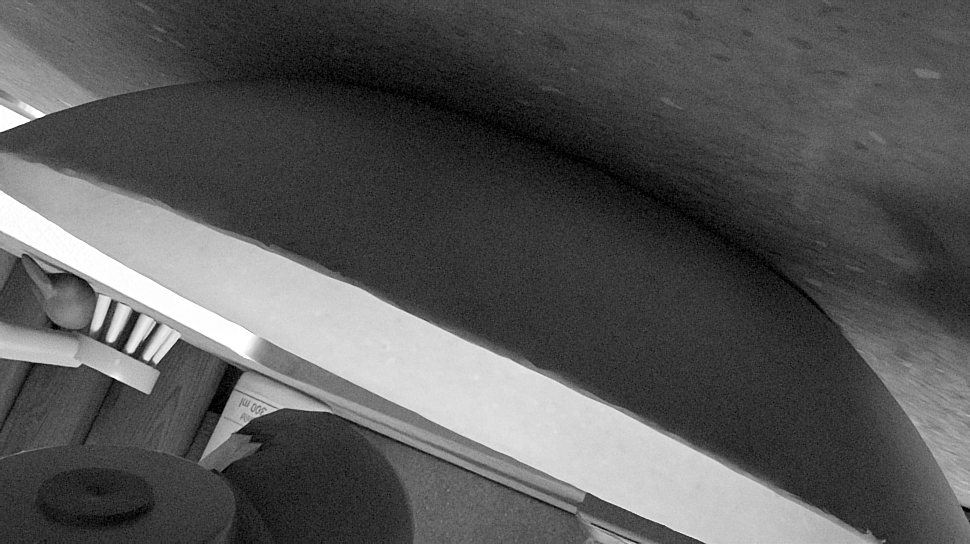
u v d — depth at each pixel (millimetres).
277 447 113
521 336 110
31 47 214
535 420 219
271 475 109
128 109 134
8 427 1548
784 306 133
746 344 122
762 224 133
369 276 110
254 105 132
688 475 208
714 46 99
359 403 722
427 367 219
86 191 181
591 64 113
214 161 121
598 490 219
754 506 201
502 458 634
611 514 272
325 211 115
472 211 119
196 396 1279
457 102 140
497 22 114
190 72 181
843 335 158
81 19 181
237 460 110
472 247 115
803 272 141
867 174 109
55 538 94
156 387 1332
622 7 100
